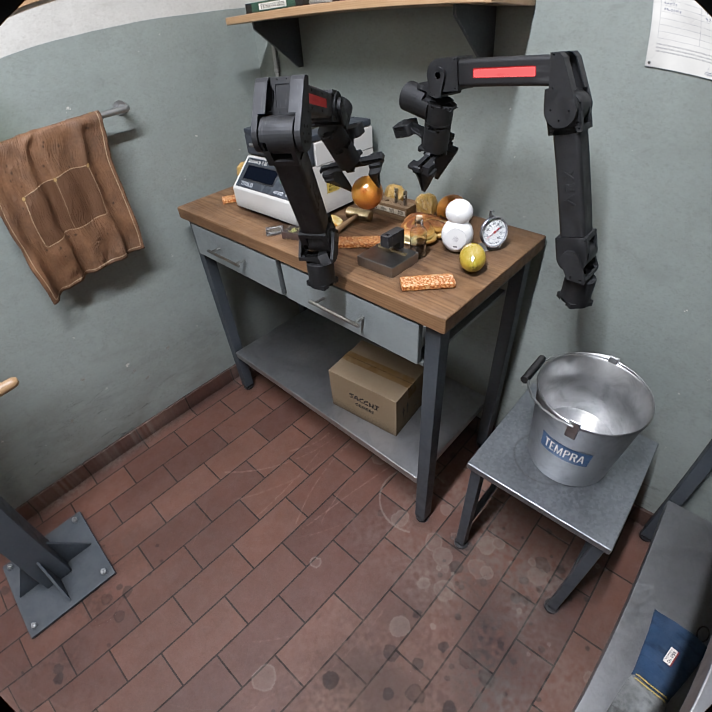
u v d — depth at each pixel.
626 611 0.952
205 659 1.135
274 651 1.150
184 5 1.191
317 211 0.805
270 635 1.184
